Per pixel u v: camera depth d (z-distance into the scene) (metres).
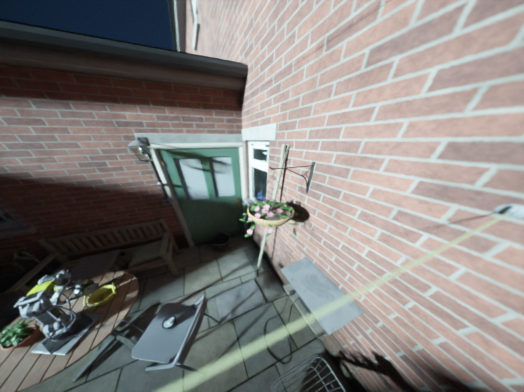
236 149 1.834
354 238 0.733
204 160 1.764
